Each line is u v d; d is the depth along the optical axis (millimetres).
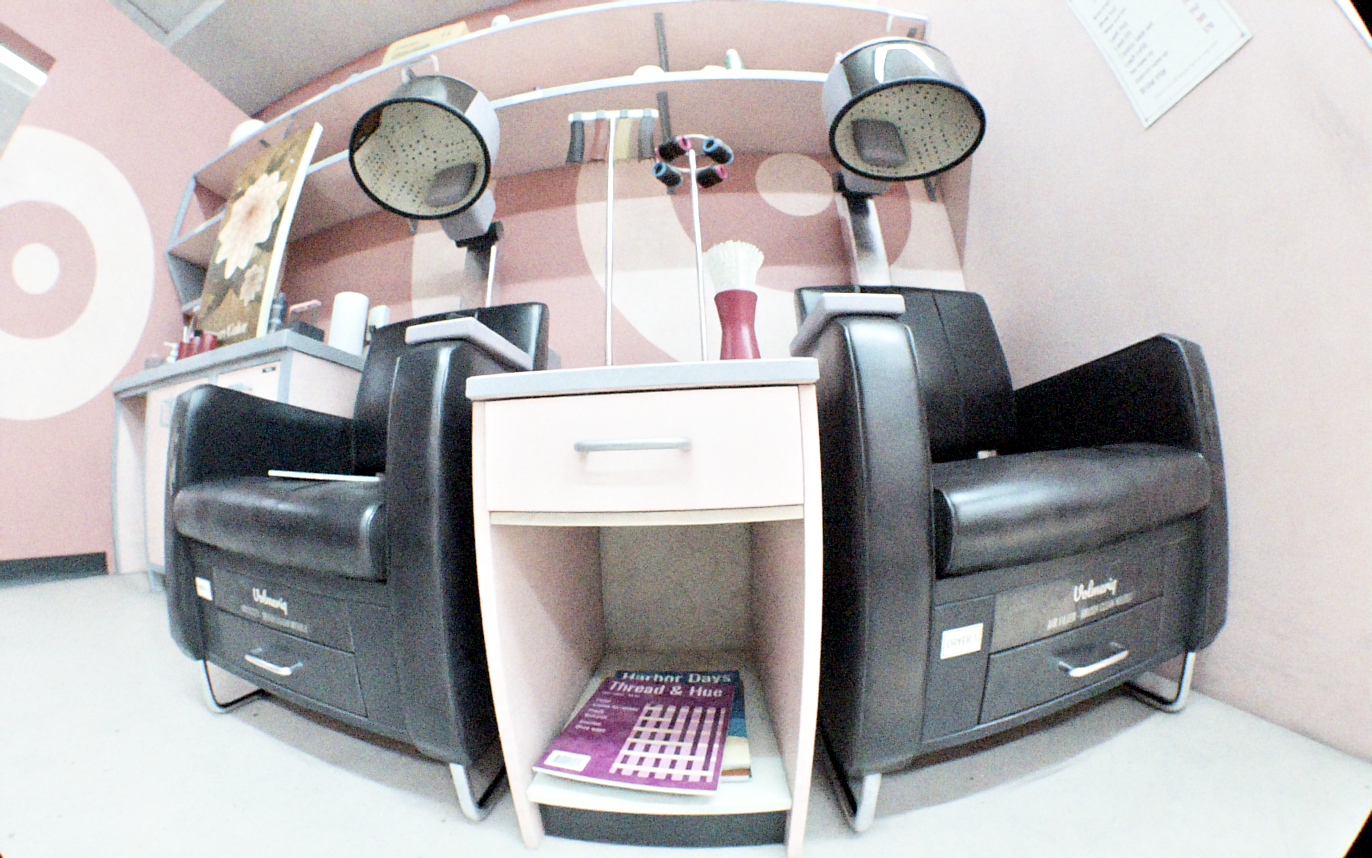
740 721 515
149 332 1132
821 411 525
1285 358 250
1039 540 344
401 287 1360
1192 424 368
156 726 333
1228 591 333
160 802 210
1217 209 323
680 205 1314
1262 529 287
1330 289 165
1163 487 329
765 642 645
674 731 490
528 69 1283
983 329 895
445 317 1007
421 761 516
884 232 1261
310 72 1545
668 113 1123
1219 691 300
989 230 1032
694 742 461
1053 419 715
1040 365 896
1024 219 863
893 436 394
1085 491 344
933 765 469
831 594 480
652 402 405
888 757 338
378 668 414
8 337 462
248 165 1072
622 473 400
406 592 399
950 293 933
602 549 875
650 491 397
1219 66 222
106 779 183
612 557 872
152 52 735
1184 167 362
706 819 390
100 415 891
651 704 567
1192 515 336
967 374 857
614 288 1298
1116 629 353
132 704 345
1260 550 285
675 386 404
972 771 426
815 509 393
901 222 1261
